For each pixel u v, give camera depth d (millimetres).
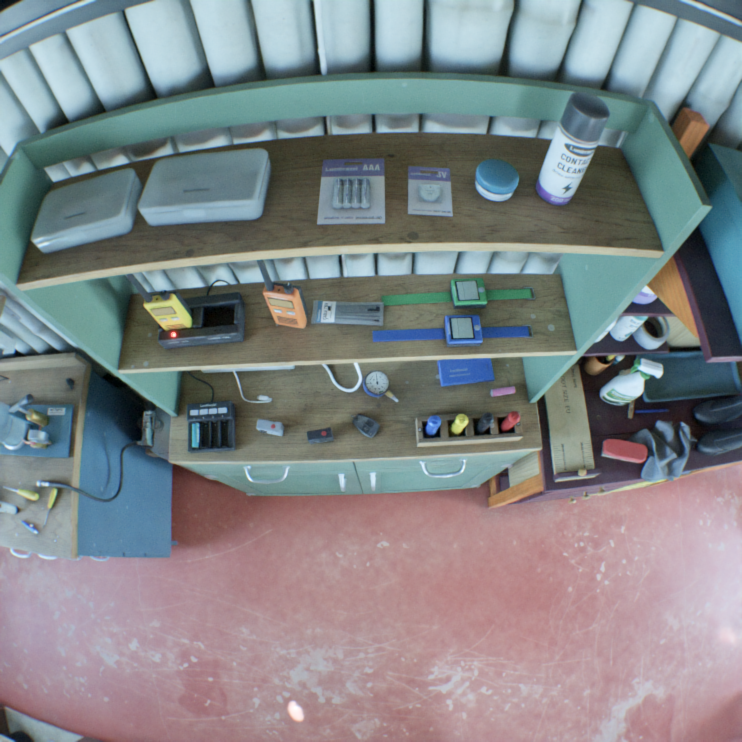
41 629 1777
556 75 606
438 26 486
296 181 594
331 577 1952
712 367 1428
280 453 1186
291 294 801
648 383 1407
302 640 1850
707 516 2007
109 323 854
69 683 1686
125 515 1541
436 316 926
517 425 1166
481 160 609
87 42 416
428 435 1168
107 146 560
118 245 564
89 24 391
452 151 614
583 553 1975
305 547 1996
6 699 1586
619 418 1371
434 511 2053
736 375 1402
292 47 498
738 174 553
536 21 457
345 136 624
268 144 620
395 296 938
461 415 1094
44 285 561
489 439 1157
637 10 424
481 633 1862
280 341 908
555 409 1369
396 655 1831
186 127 559
